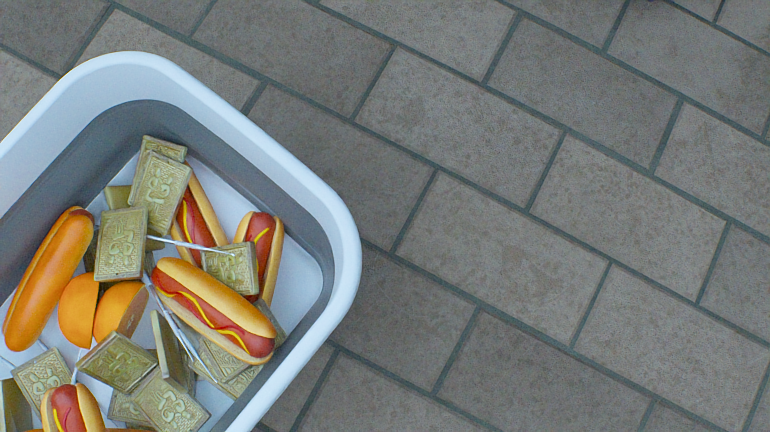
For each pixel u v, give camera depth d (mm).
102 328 468
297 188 421
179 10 608
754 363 550
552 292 560
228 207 556
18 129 406
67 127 443
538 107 594
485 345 551
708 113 598
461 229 570
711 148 589
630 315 557
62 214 486
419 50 604
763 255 570
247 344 432
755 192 581
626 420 540
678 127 592
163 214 509
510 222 571
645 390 547
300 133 585
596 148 589
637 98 598
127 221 500
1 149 403
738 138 591
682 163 585
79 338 474
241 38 603
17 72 594
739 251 570
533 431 538
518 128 588
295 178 404
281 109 590
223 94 592
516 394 544
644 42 609
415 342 551
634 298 560
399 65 598
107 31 605
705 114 595
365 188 575
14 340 479
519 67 601
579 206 575
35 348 530
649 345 552
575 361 549
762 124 594
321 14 608
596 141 590
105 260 487
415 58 599
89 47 601
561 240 569
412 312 556
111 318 466
